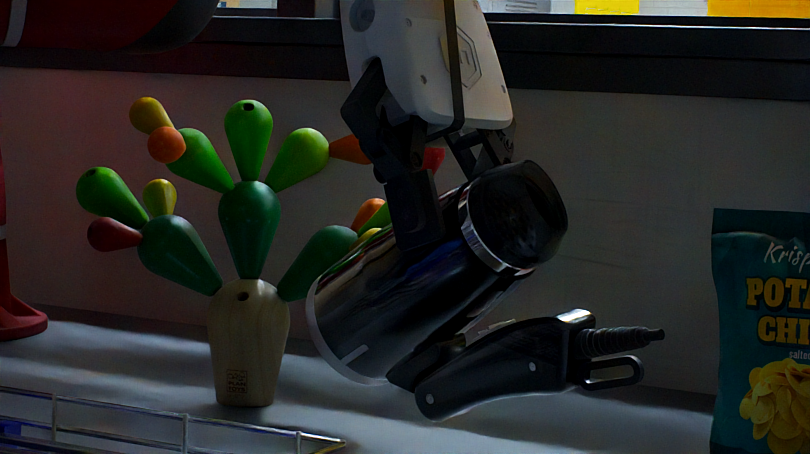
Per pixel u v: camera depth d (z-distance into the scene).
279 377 1.357
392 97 1.008
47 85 1.713
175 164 1.198
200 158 1.199
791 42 1.299
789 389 1.060
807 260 1.063
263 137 1.231
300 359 1.443
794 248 1.067
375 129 0.973
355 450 1.111
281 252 1.582
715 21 1.447
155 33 1.462
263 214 1.223
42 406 1.213
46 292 1.733
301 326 1.577
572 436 1.178
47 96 1.714
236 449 1.102
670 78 1.363
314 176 1.558
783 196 1.335
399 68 0.983
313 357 1.455
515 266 0.975
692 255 1.377
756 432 1.070
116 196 1.241
